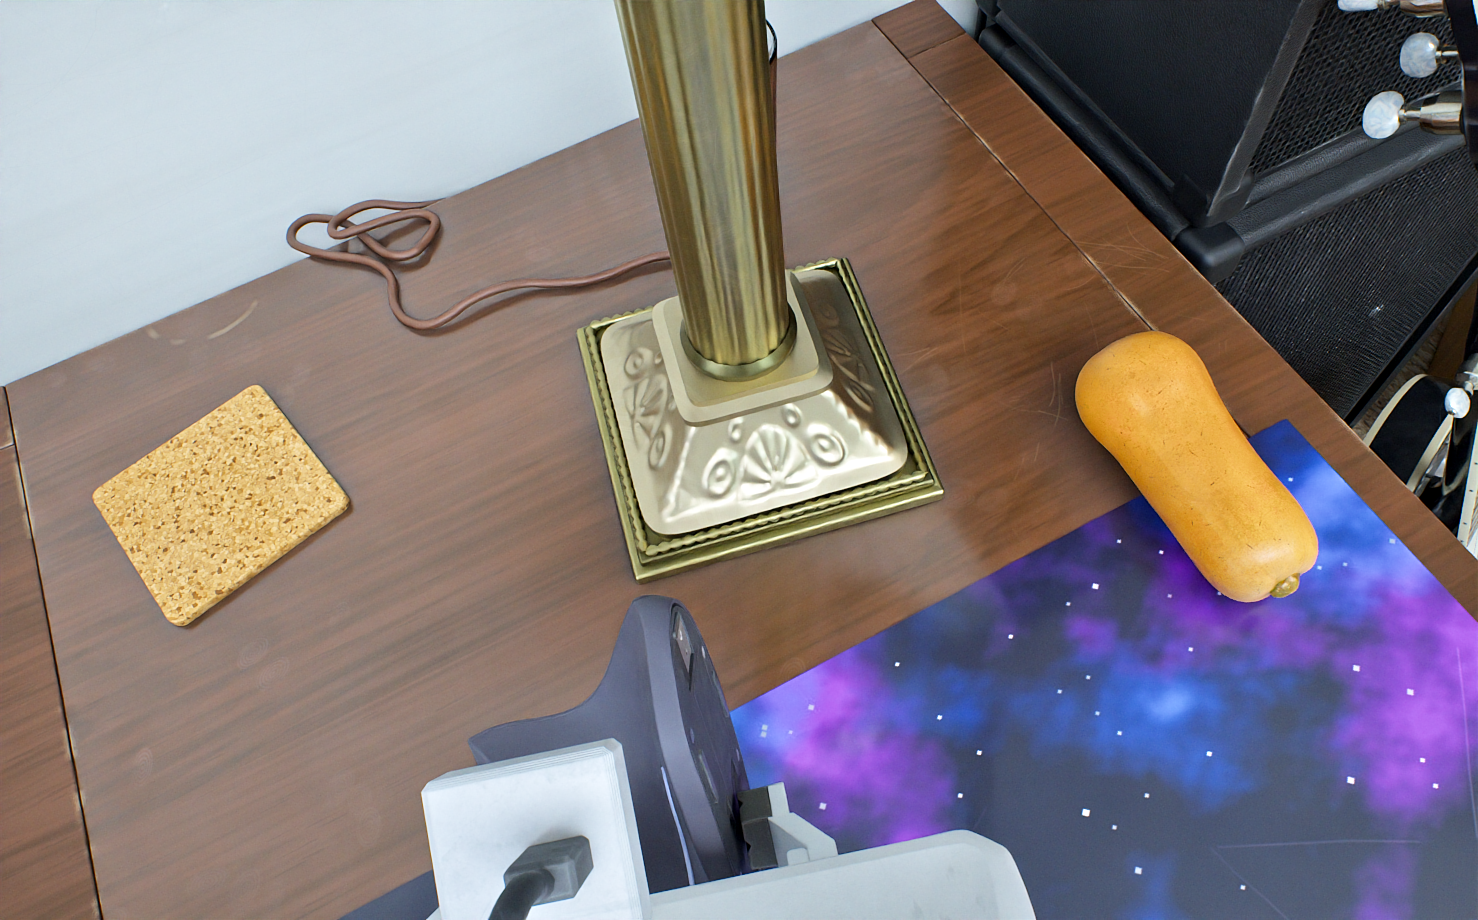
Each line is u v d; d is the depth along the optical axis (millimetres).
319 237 665
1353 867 411
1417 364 1181
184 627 502
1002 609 473
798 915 253
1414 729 434
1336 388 1000
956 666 462
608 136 637
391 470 535
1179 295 548
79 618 509
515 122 666
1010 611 472
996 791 435
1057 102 697
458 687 477
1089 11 621
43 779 472
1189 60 563
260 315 592
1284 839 417
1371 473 491
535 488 523
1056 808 430
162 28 524
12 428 569
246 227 635
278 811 456
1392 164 649
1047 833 426
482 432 542
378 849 445
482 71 627
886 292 564
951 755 444
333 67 581
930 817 432
